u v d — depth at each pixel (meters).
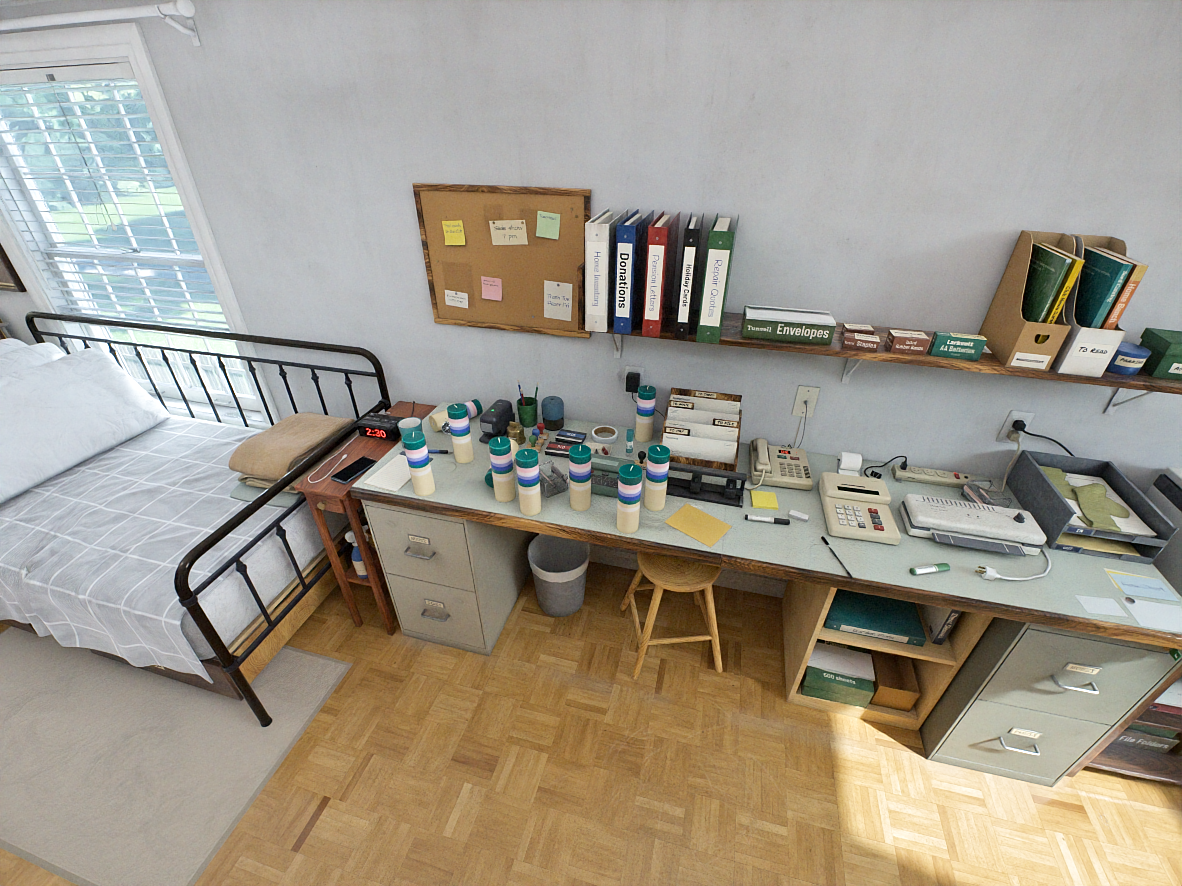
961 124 1.281
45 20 1.609
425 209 1.735
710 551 1.431
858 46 1.252
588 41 1.385
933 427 1.709
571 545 2.215
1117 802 1.570
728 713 1.823
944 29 1.195
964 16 1.174
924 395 1.662
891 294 1.530
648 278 1.399
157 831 1.486
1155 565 1.501
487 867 1.438
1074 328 1.266
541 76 1.457
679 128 1.442
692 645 2.059
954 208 1.378
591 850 1.475
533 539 2.142
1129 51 1.132
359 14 1.484
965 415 1.662
